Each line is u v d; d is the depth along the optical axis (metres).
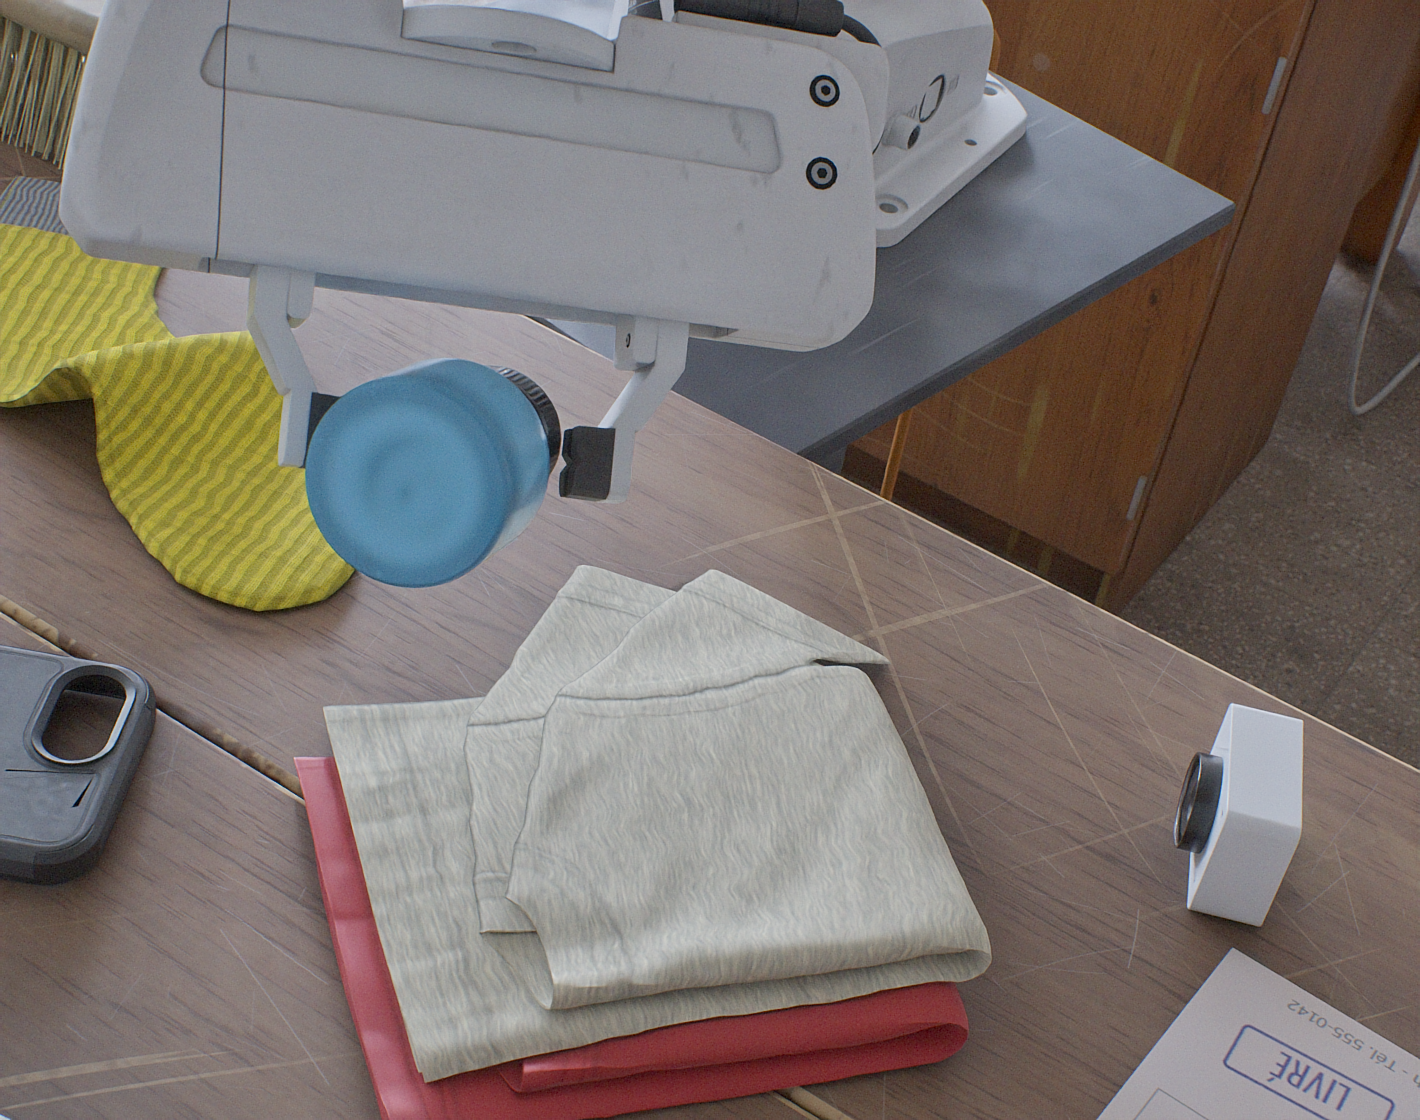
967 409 2.033
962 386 2.023
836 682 0.700
